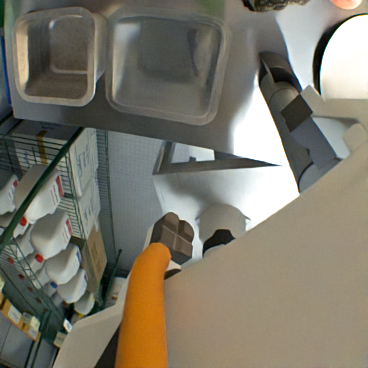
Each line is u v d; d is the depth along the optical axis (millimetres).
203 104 461
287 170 664
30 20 308
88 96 370
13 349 1208
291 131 66
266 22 346
